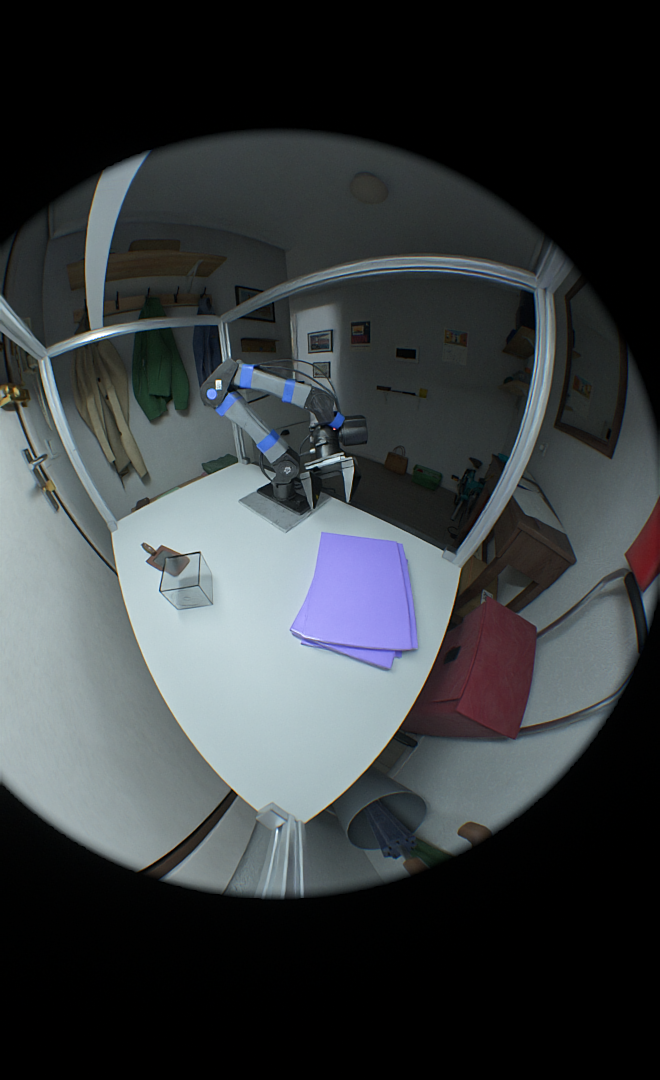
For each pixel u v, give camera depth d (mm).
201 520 547
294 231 514
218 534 497
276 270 858
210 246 499
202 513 574
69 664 157
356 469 388
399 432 2033
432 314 986
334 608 279
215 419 1296
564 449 263
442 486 1900
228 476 760
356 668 234
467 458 1530
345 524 497
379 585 301
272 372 400
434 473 1903
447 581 323
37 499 278
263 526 511
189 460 1304
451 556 353
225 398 396
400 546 375
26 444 253
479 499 906
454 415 1440
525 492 423
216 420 1305
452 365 1178
